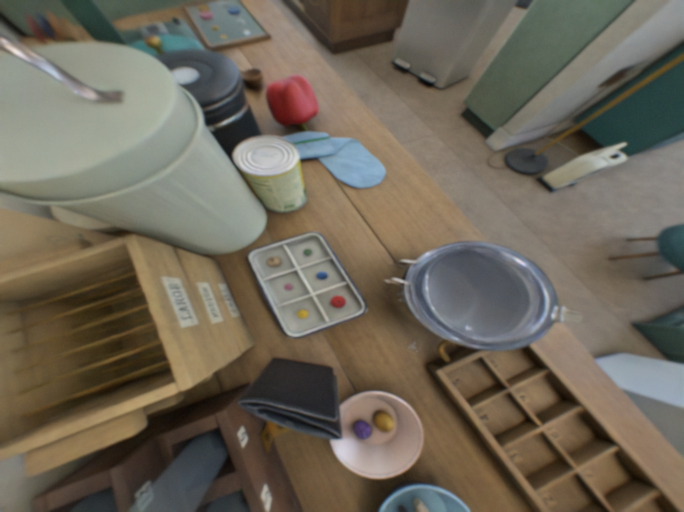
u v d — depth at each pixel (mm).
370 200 325
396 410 232
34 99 121
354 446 221
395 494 197
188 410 222
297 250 296
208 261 265
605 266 1096
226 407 193
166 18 474
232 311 250
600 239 1143
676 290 1055
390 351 258
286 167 226
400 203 323
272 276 270
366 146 357
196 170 154
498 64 1102
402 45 1456
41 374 181
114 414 130
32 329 190
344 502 215
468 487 218
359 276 288
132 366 250
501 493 216
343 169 339
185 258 215
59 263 161
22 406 161
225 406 197
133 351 172
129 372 247
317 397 176
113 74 127
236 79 234
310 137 349
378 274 288
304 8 1589
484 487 218
